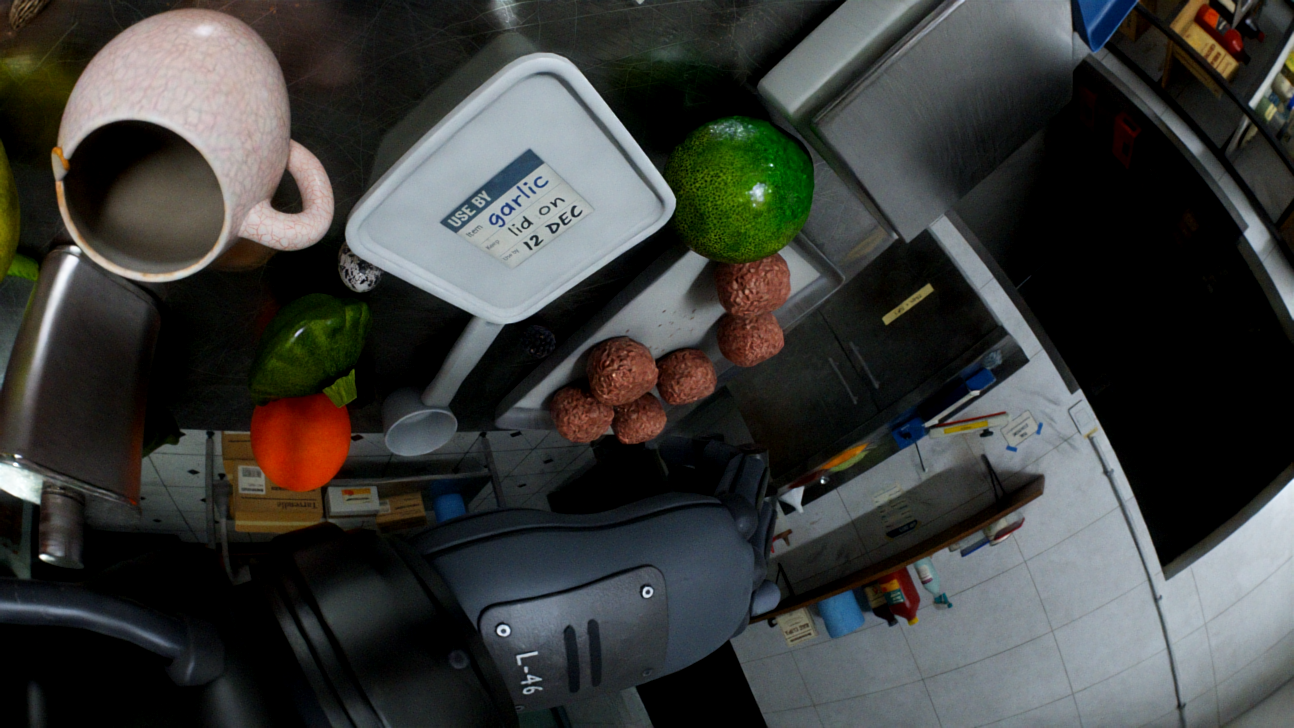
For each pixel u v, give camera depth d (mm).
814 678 2031
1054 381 1418
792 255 393
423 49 161
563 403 424
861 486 2018
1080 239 3687
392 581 66
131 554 1845
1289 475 542
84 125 56
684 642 101
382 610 58
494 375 390
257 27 118
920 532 1779
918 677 1639
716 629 107
